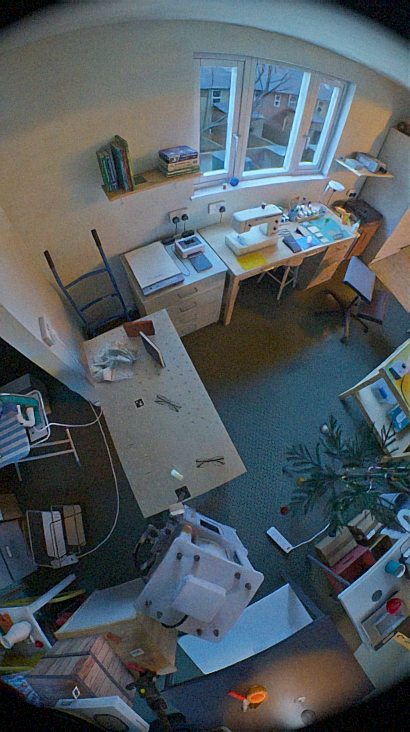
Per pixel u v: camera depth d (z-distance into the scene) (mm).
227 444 1146
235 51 674
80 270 1635
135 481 1079
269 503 1639
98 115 806
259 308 2359
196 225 1809
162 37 530
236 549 1114
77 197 1162
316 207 1972
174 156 1062
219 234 1757
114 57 560
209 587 746
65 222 1258
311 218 1891
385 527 1461
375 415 1668
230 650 960
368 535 1322
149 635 757
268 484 1701
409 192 1647
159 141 1084
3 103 509
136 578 1385
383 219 2133
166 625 683
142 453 1126
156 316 1445
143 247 1634
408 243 2844
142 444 1155
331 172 1792
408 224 2124
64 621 901
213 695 504
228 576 794
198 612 679
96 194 1209
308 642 642
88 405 1956
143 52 581
